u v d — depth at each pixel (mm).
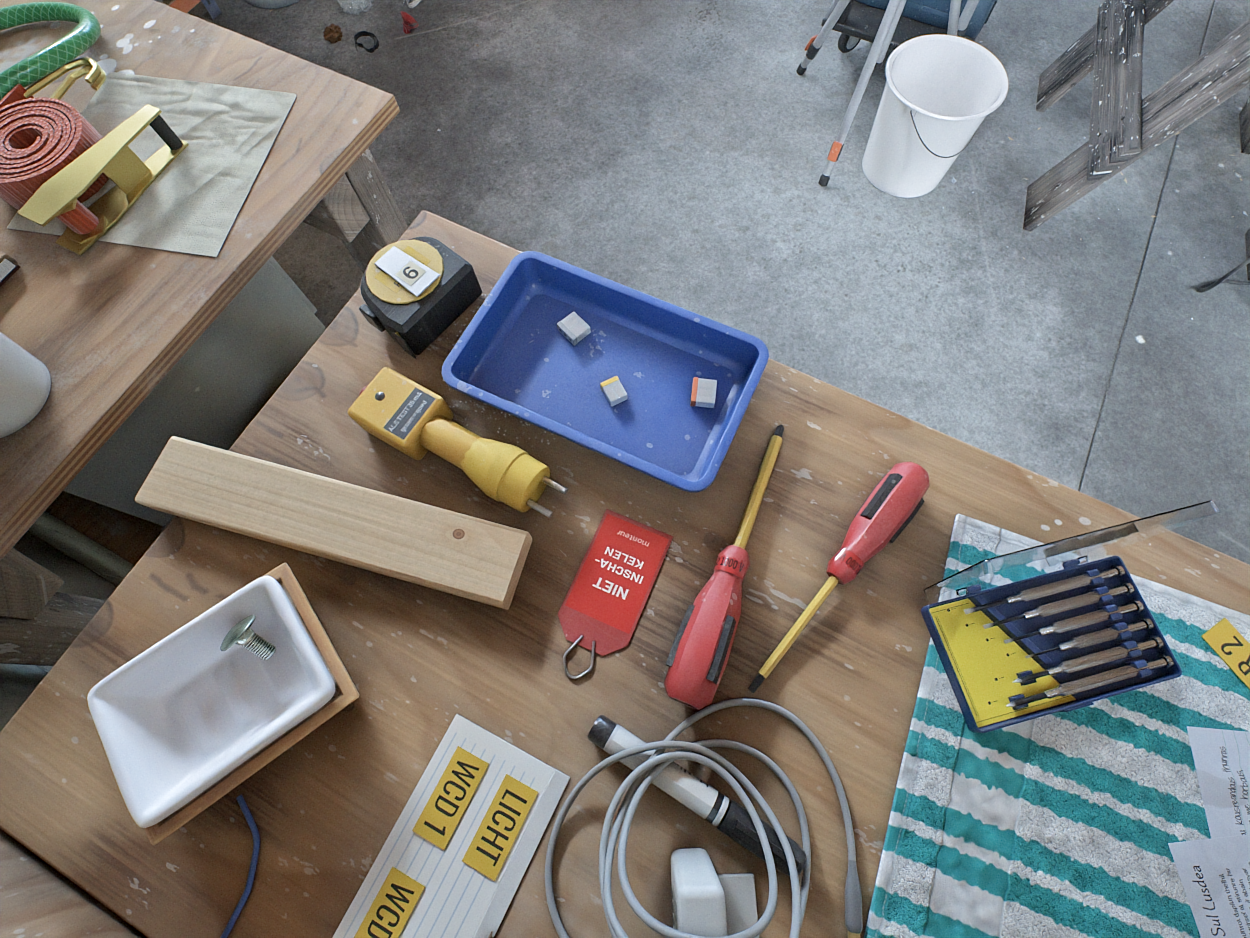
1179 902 335
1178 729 365
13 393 428
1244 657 378
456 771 362
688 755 349
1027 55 1800
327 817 356
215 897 343
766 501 423
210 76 574
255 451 439
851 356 1446
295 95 563
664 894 342
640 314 460
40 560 966
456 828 353
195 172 530
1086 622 379
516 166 1662
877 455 434
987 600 391
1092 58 1576
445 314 458
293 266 1550
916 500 397
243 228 510
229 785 331
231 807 359
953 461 432
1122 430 1374
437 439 411
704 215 1598
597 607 397
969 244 1559
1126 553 408
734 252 1555
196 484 407
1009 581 397
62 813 358
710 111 1730
